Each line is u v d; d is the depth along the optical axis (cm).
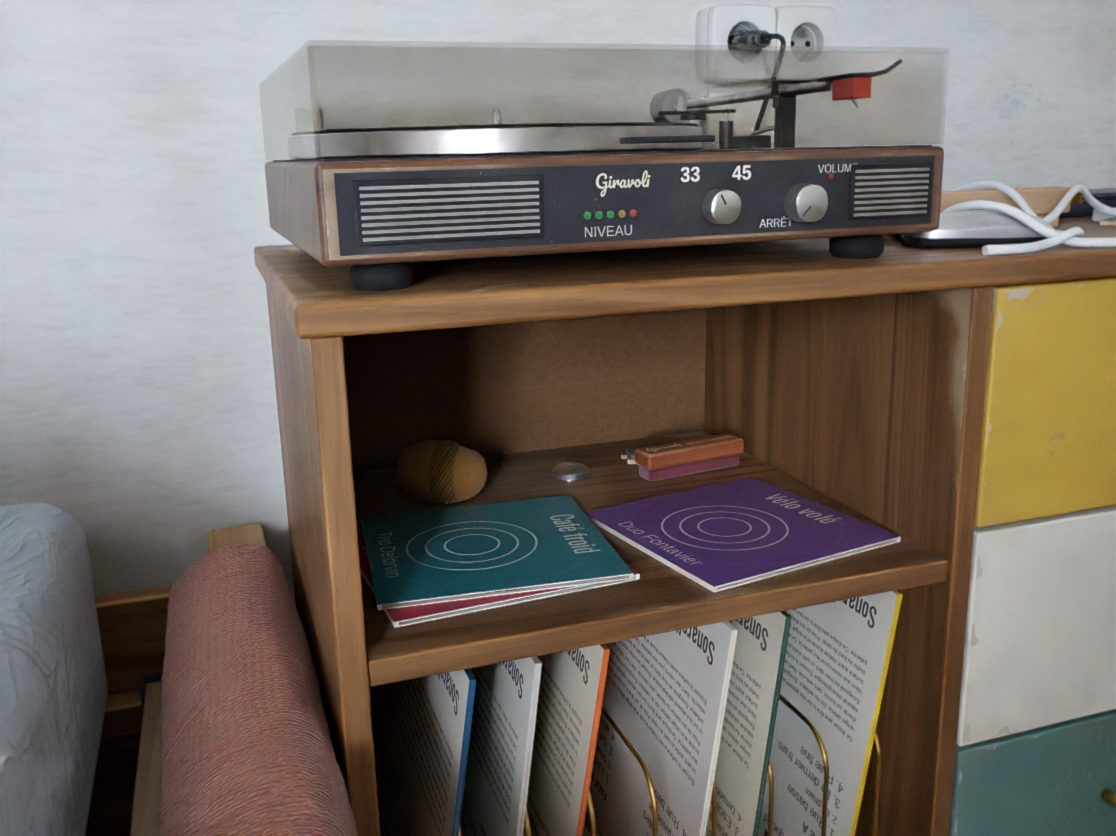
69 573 78.6
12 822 51.7
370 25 95.4
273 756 58.4
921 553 78.2
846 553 78.3
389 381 101.0
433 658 64.9
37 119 88.4
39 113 88.4
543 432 107.6
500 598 71.1
